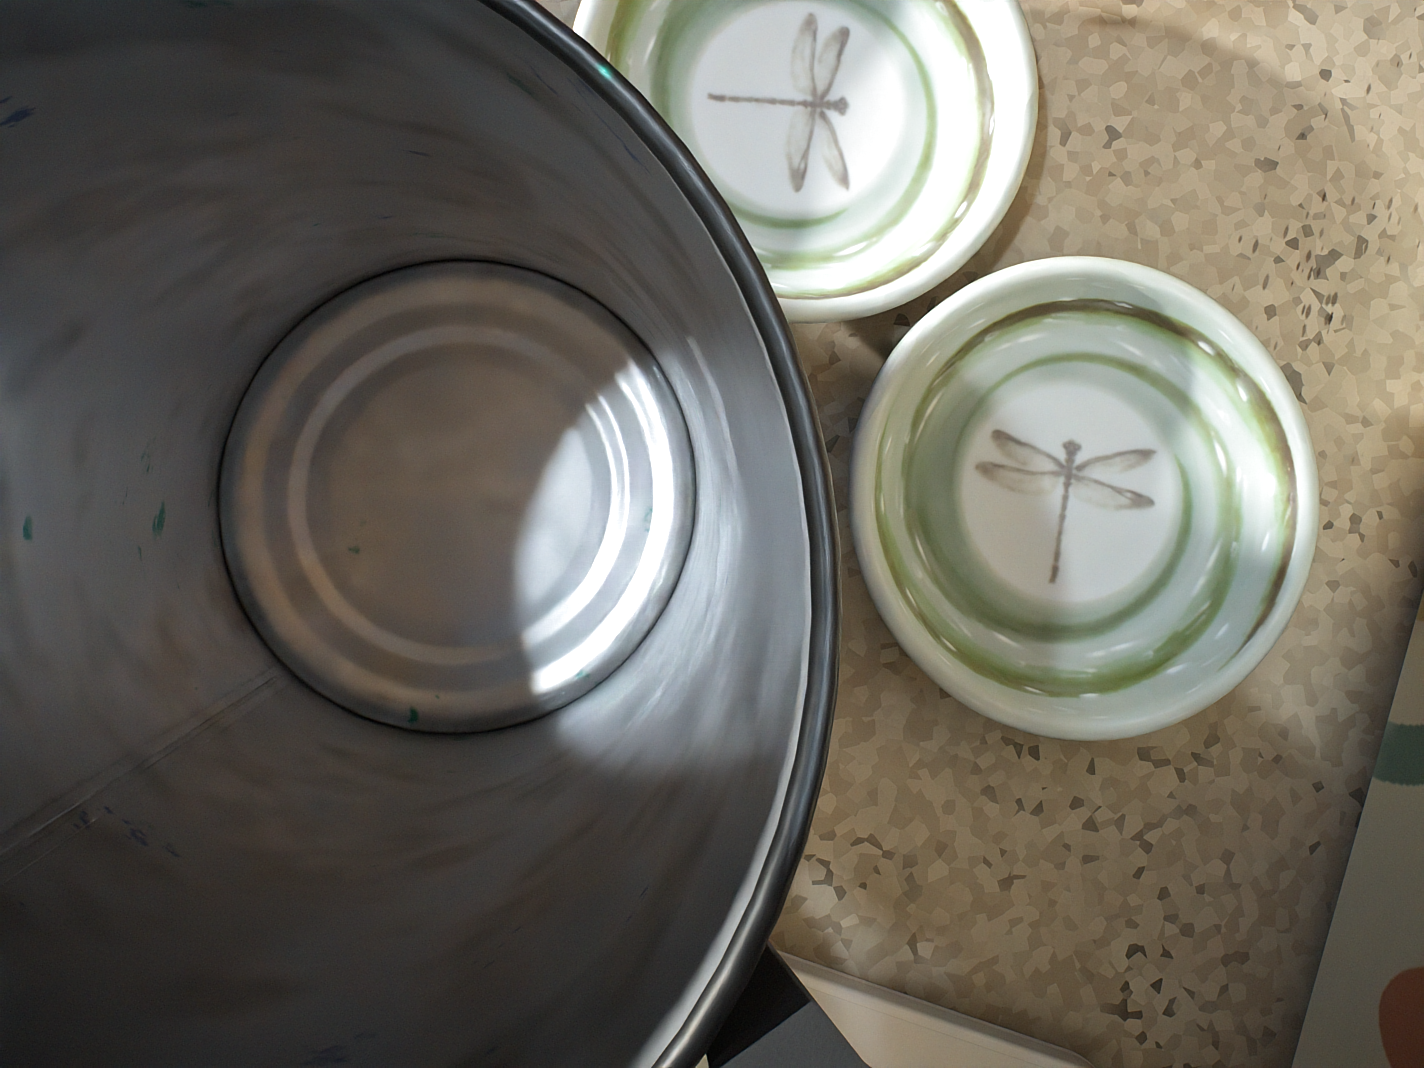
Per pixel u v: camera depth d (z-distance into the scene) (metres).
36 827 0.163
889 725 0.291
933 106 0.294
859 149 0.293
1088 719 0.272
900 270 0.280
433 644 0.282
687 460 0.289
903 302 0.276
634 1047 0.098
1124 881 0.293
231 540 0.279
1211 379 0.289
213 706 0.234
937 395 0.287
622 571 0.286
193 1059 0.132
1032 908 0.290
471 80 0.127
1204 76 0.310
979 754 0.292
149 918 0.160
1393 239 0.310
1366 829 0.291
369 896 0.181
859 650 0.292
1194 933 0.293
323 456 0.283
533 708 0.282
